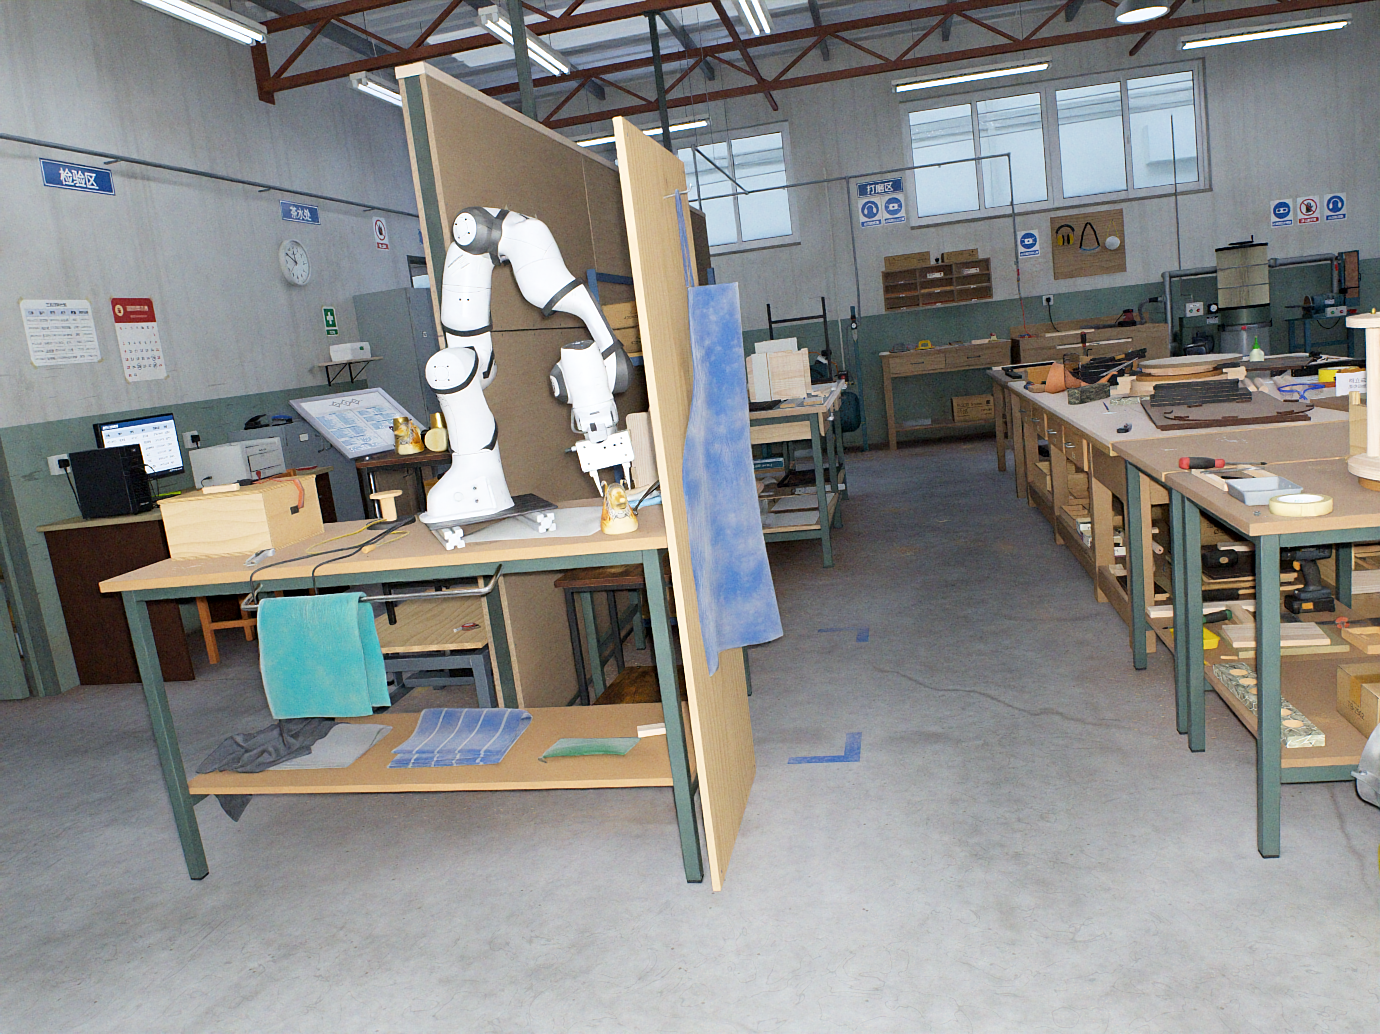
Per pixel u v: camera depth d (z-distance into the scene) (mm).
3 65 4280
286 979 2020
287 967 2063
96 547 4277
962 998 1722
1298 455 2466
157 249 5191
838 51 8817
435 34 7125
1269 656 1925
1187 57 8283
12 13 4339
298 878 2444
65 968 2139
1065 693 3002
